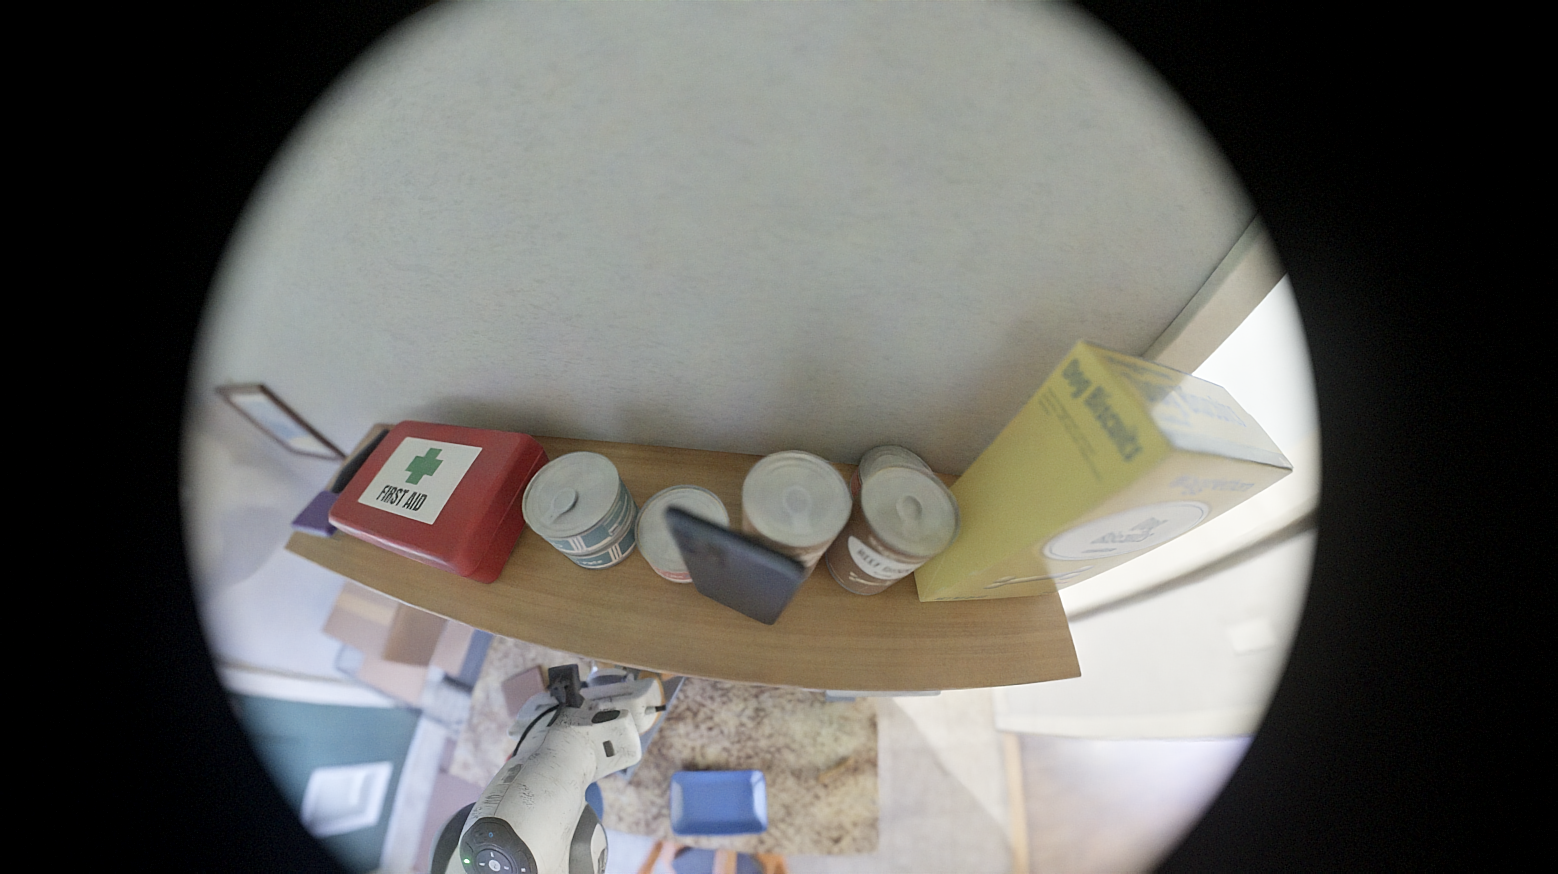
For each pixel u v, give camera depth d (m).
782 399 0.300
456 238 0.183
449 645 0.869
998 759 1.145
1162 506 0.117
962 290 0.194
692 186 0.162
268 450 0.579
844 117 0.126
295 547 0.258
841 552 0.256
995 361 0.235
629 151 0.146
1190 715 0.480
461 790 0.979
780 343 0.250
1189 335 0.158
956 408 0.282
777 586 0.154
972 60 0.093
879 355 0.248
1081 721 0.826
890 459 0.328
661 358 0.273
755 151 0.145
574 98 0.121
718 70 0.113
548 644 0.241
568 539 0.227
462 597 0.256
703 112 0.130
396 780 0.902
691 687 0.663
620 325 0.247
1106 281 0.161
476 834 0.148
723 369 0.277
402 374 0.304
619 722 0.304
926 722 1.276
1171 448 0.084
